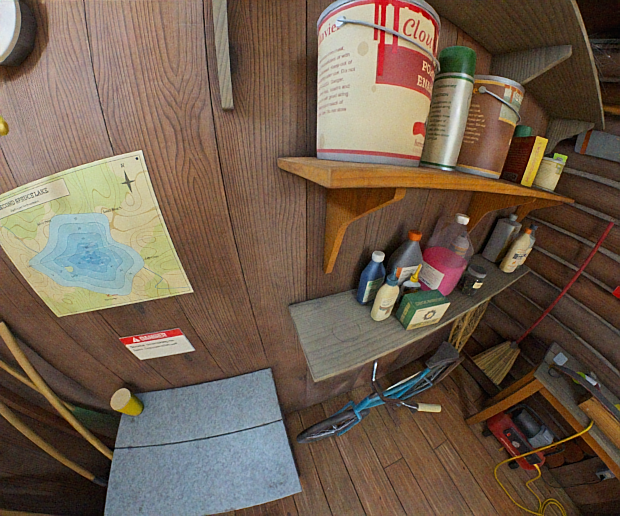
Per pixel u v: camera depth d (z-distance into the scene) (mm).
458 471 779
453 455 870
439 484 744
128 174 250
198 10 157
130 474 341
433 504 656
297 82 263
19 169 157
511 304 1002
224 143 285
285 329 618
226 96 229
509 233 655
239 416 559
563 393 477
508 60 264
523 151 327
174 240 344
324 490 805
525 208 728
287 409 1152
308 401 1178
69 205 227
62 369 390
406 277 523
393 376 1439
